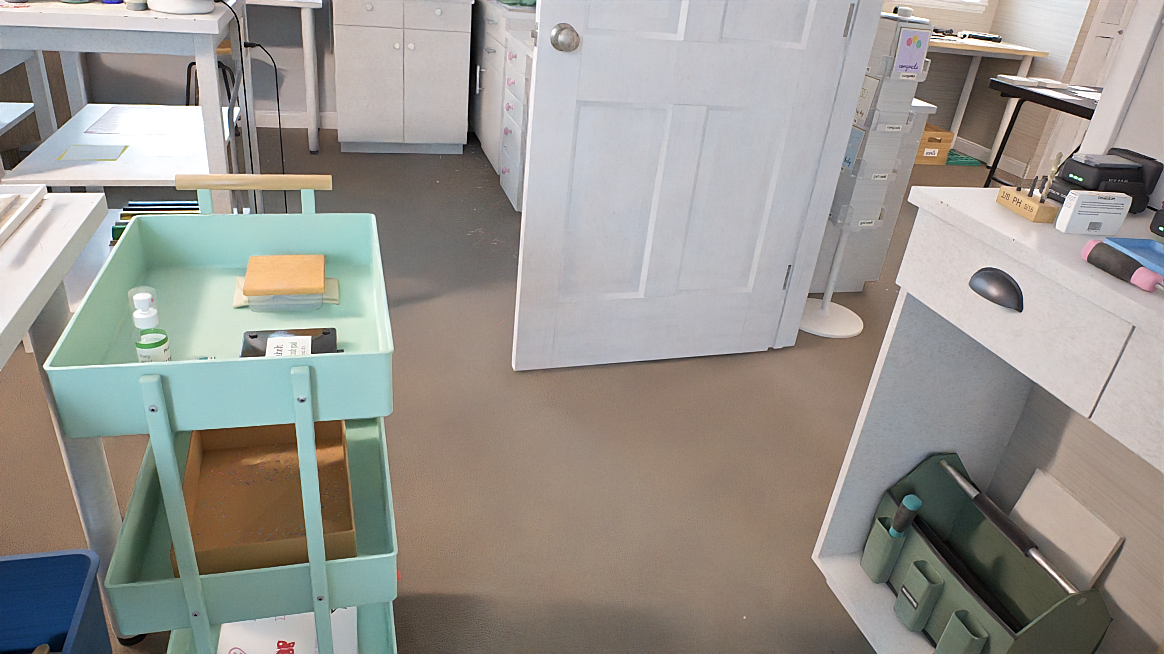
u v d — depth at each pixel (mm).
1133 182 1196
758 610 1559
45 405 1904
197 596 871
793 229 2322
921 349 1373
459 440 1959
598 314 2251
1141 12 1272
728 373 2398
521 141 3204
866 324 2817
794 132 2159
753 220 2265
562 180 2012
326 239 1146
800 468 1999
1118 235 1108
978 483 1620
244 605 917
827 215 2384
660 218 2160
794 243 2401
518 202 3332
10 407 1881
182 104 4156
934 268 1209
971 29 5279
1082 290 941
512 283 2818
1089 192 1073
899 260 3451
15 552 1484
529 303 2161
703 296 2339
